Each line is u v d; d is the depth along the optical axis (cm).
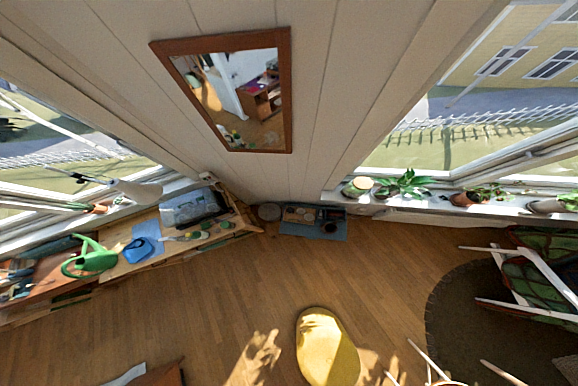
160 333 147.2
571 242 92.1
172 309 155.2
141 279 172.0
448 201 94.7
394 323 131.5
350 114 43.9
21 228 96.1
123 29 30.7
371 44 28.3
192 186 107.5
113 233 110.3
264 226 183.5
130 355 142.2
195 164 89.0
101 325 156.0
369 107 41.0
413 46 27.0
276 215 157.7
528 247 104.6
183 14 27.4
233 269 165.7
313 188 110.0
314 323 114.5
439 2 22.0
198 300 156.2
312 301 145.0
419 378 116.0
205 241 99.9
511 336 120.1
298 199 146.0
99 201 98.8
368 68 32.1
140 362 139.1
